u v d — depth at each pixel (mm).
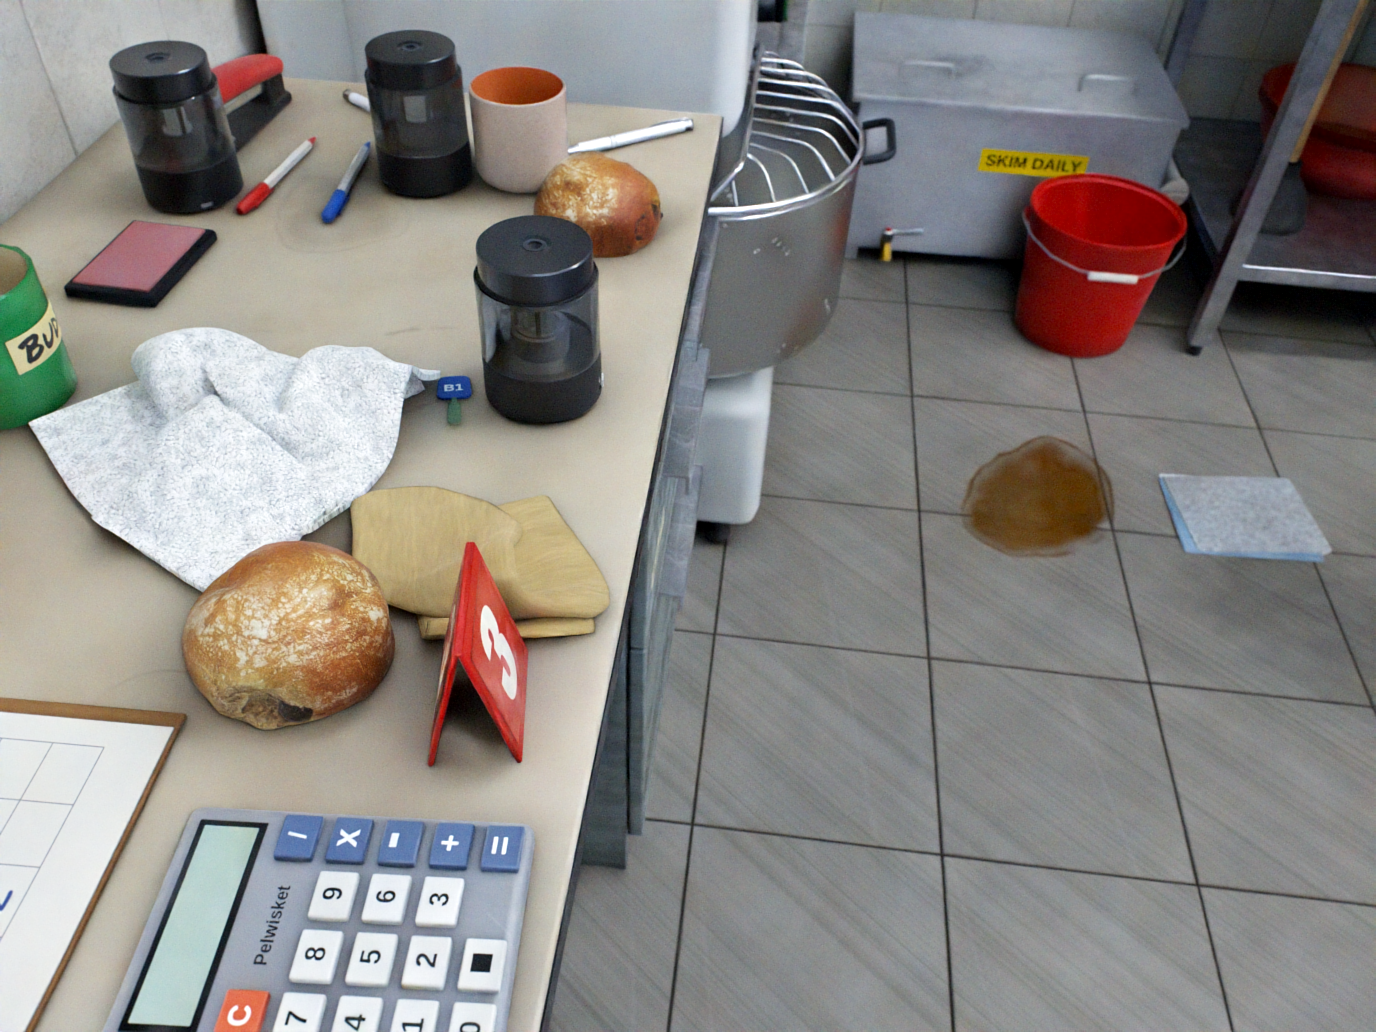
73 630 595
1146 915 1292
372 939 459
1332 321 2220
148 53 864
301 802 526
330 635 537
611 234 870
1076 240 1922
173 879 479
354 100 1062
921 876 1316
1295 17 2336
